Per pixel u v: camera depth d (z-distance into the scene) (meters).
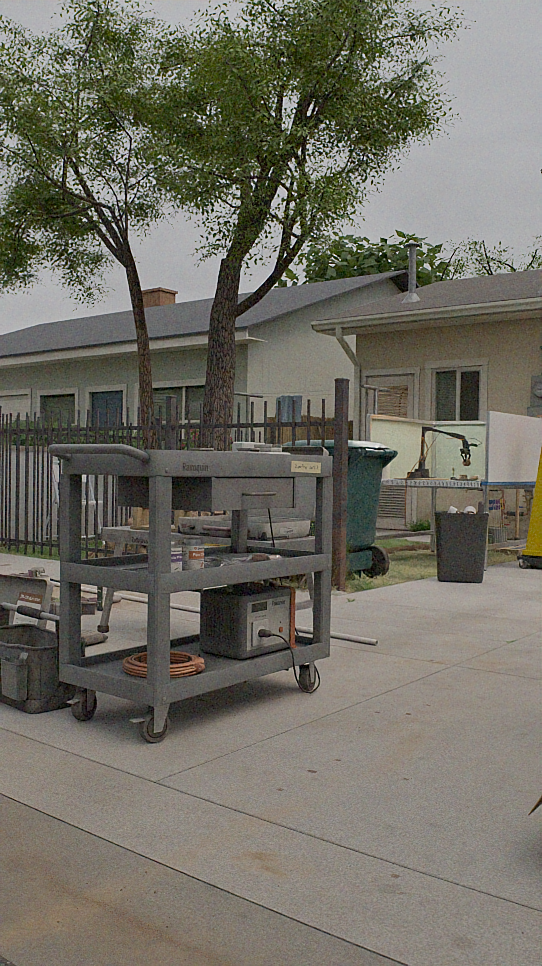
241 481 2.640
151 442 8.873
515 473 7.156
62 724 2.589
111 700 2.870
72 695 2.777
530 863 1.703
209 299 19.299
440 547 6.064
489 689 3.094
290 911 1.530
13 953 1.374
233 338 8.593
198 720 2.664
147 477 2.697
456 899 1.558
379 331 11.202
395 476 7.865
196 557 2.617
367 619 4.517
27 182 9.805
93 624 4.235
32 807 1.982
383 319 10.635
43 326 22.297
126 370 15.208
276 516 3.903
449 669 3.402
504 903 1.540
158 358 14.705
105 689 2.487
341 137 7.388
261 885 1.623
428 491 10.861
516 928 1.457
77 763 2.252
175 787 2.099
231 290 8.528
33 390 16.898
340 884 1.622
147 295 21.552
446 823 1.902
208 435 8.560
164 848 1.777
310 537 3.685
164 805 1.989
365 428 11.433
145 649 2.911
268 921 1.499
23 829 1.866
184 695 2.451
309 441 5.572
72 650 2.620
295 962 1.376
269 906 1.548
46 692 2.711
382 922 1.488
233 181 6.680
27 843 1.800
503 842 1.803
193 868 1.692
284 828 1.867
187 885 1.626
